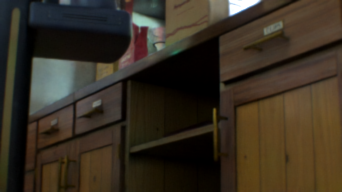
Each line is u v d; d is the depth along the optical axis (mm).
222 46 1635
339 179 1238
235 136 1539
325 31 1326
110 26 1682
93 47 1790
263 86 1473
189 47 1764
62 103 2466
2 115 1568
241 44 1568
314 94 1337
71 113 2381
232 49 1597
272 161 1416
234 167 1517
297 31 1401
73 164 2296
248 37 1549
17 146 1560
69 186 2243
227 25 1627
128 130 2026
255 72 1528
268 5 1499
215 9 1823
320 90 1323
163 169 2069
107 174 2076
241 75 1554
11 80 1597
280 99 1427
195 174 2143
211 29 1686
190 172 2132
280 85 1423
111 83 2134
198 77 2035
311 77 1342
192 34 1761
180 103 2171
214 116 1546
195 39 1743
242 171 1500
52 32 1672
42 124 2620
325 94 1309
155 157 2061
